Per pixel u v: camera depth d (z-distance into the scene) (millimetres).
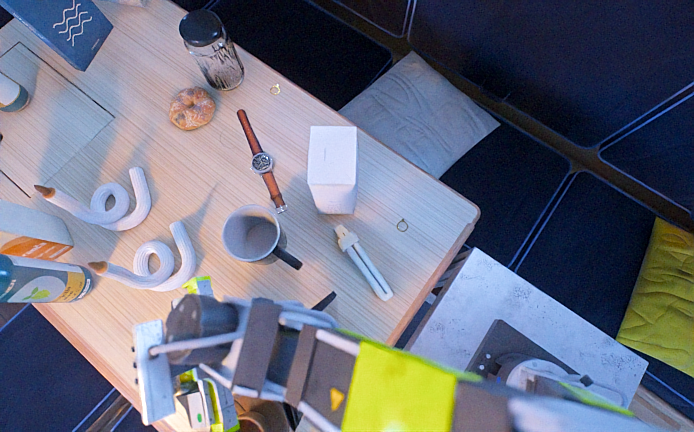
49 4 591
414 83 901
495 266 547
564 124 887
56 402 799
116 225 580
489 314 527
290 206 606
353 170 456
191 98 643
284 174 623
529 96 886
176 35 714
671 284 762
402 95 890
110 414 892
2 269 422
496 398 142
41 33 593
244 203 609
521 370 424
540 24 717
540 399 159
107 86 682
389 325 548
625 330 772
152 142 646
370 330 547
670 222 899
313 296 563
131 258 585
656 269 792
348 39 1066
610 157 883
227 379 279
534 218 904
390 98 891
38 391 804
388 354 199
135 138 649
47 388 806
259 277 573
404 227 592
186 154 638
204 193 616
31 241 515
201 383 374
